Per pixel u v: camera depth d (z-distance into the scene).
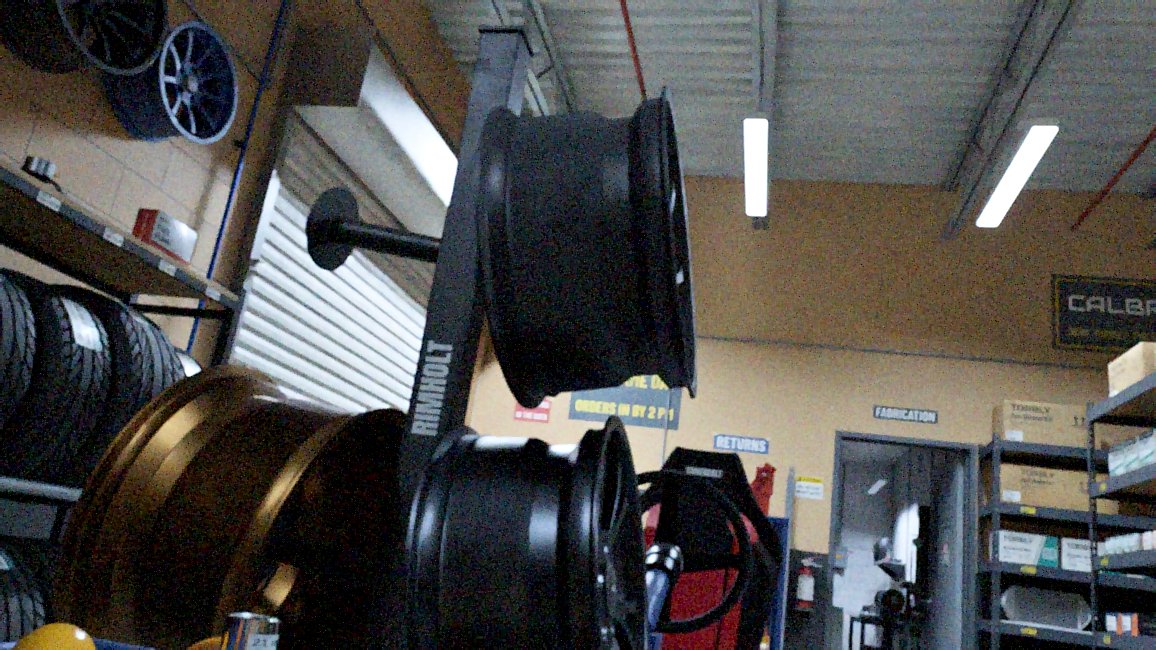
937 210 6.978
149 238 2.675
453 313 1.308
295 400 1.280
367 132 4.317
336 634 1.418
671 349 1.162
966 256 6.821
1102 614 5.661
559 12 5.576
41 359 2.211
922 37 5.338
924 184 7.037
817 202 7.190
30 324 2.156
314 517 1.498
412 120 4.651
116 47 2.966
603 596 1.138
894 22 5.240
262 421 1.190
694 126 6.686
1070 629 5.641
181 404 1.199
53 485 2.334
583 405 7.036
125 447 1.139
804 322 6.903
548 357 1.196
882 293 6.857
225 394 1.254
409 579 1.001
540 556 1.019
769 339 6.915
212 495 1.096
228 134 3.811
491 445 1.169
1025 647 5.931
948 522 6.637
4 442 2.156
